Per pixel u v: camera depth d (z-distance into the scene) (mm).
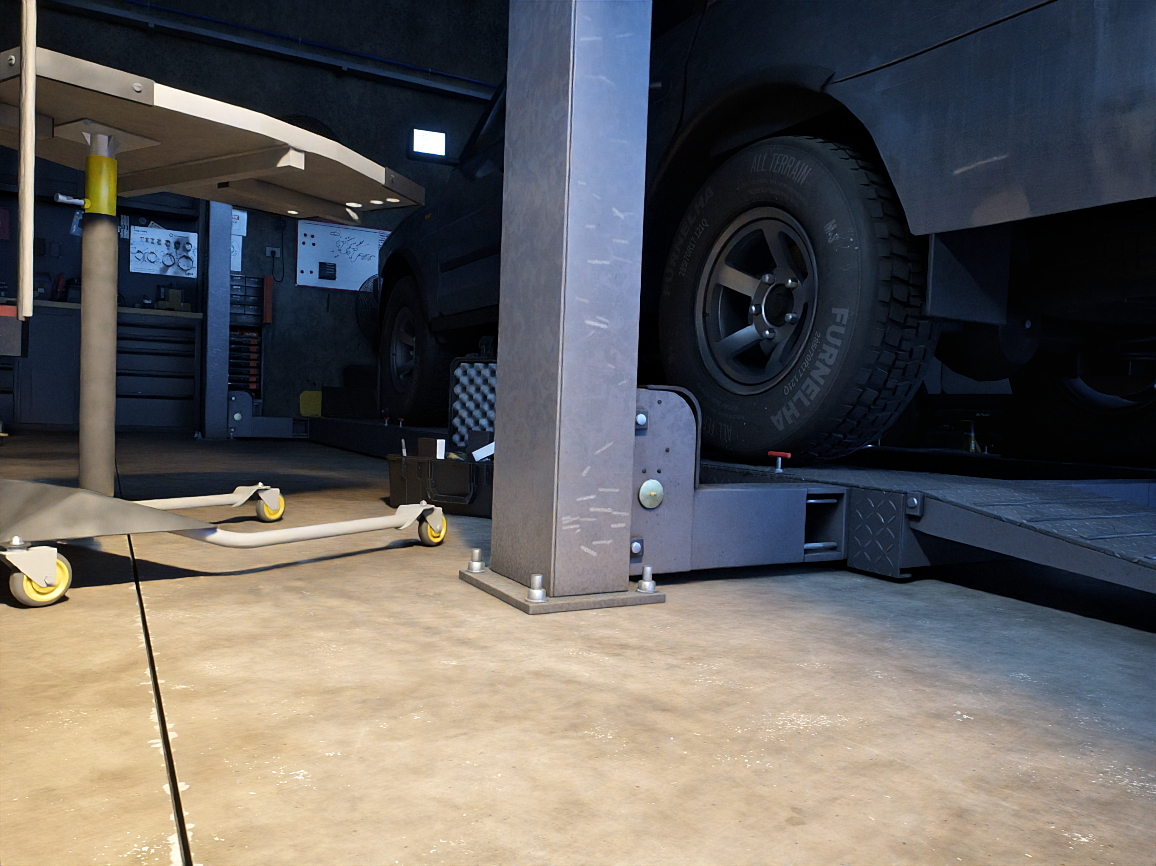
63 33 6604
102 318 1404
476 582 1402
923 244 1870
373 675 932
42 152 1526
